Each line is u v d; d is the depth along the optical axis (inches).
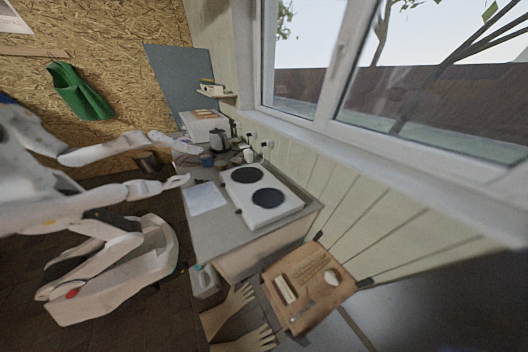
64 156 26.67
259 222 23.82
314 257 34.51
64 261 32.80
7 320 35.34
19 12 45.44
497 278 12.91
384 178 18.05
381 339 29.22
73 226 25.70
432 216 16.26
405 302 21.57
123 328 34.68
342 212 27.37
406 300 21.31
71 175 78.10
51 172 23.51
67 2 47.90
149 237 43.54
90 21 51.97
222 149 48.86
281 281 29.63
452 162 16.35
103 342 32.83
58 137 66.77
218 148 48.28
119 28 55.68
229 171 35.91
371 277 27.39
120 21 54.80
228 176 34.16
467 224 13.31
